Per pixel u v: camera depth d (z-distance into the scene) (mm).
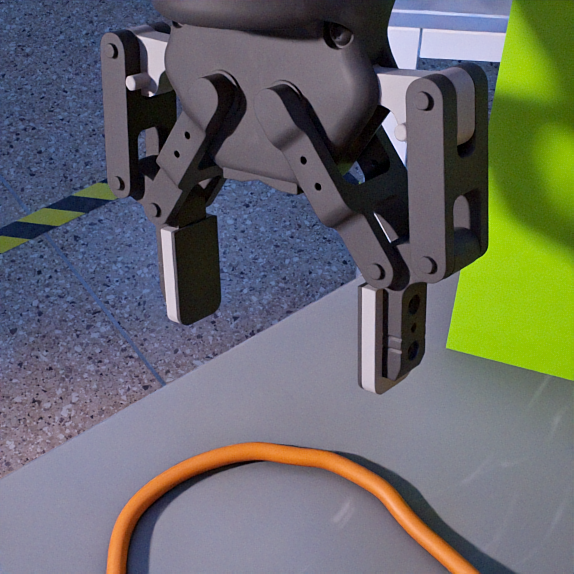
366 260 329
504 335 564
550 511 525
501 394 568
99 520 521
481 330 567
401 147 936
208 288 404
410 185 309
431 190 305
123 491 531
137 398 1549
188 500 528
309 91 323
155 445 548
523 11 419
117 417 558
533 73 438
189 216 389
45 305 1656
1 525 519
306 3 299
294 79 325
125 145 382
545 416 560
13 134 1899
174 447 547
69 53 2041
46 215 1774
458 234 321
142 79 371
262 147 342
